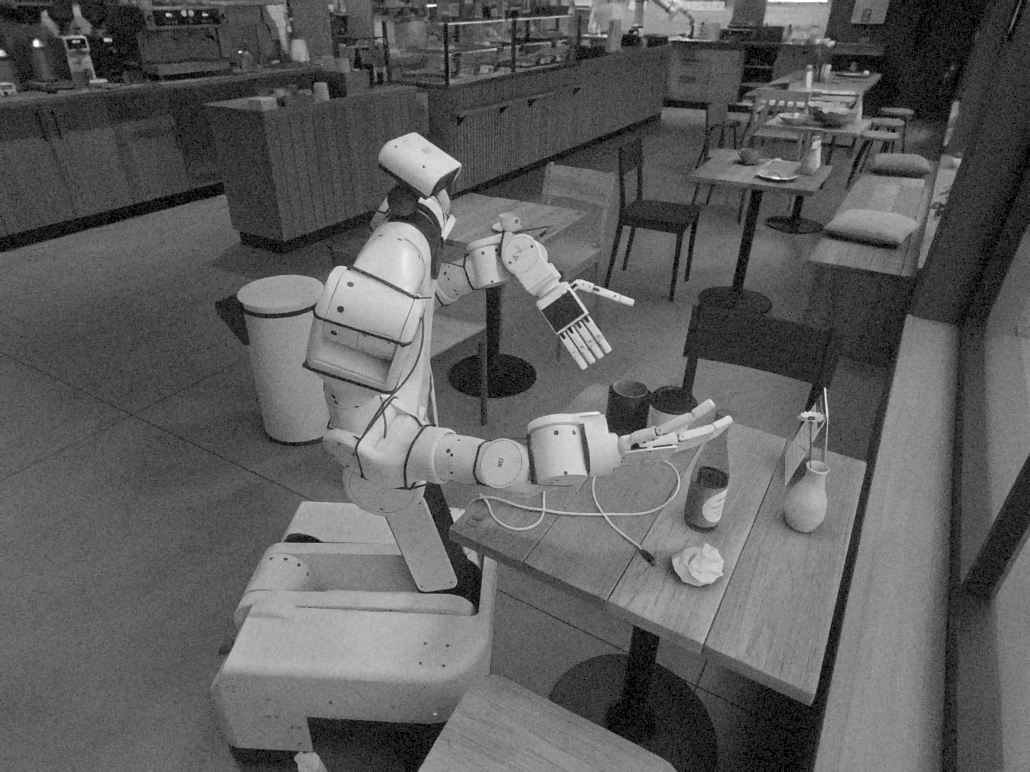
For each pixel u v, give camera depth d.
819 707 1.441
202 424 2.742
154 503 2.323
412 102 5.105
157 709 1.665
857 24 9.056
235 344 3.355
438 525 1.392
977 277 2.333
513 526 1.166
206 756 1.565
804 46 8.866
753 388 3.014
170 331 3.476
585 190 3.231
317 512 1.728
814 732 1.389
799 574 1.076
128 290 3.937
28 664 1.776
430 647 1.377
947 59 8.731
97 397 2.917
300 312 2.362
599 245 3.253
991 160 2.175
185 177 5.406
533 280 1.338
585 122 7.161
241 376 3.080
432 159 1.034
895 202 4.009
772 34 9.325
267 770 1.537
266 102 4.033
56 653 1.804
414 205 1.039
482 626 1.424
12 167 4.369
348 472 1.251
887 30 8.920
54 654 1.801
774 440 1.394
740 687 1.725
